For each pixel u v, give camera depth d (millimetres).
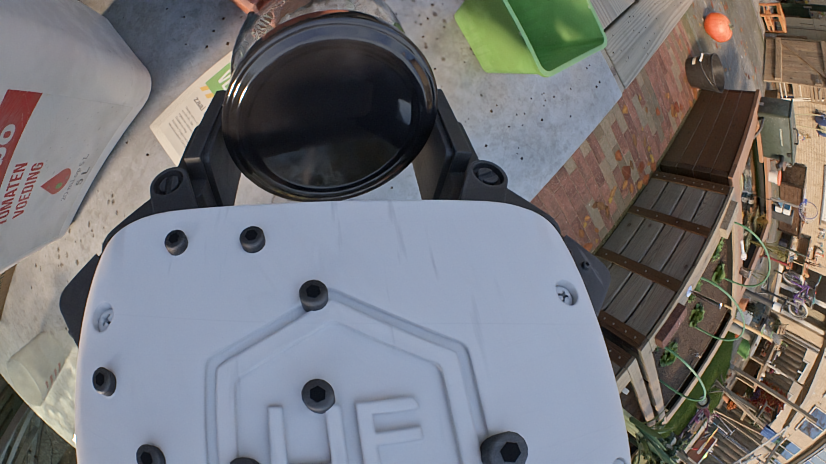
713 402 4336
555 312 54
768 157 1327
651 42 354
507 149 323
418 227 59
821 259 2973
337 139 98
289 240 53
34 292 192
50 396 214
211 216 53
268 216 55
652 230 1463
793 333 4503
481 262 57
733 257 1372
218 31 213
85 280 59
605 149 1506
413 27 264
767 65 2184
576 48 239
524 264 59
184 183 74
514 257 59
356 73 82
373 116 95
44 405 210
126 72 153
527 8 263
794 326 4407
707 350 1712
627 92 1473
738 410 4962
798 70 1666
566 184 1473
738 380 5284
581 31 235
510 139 321
